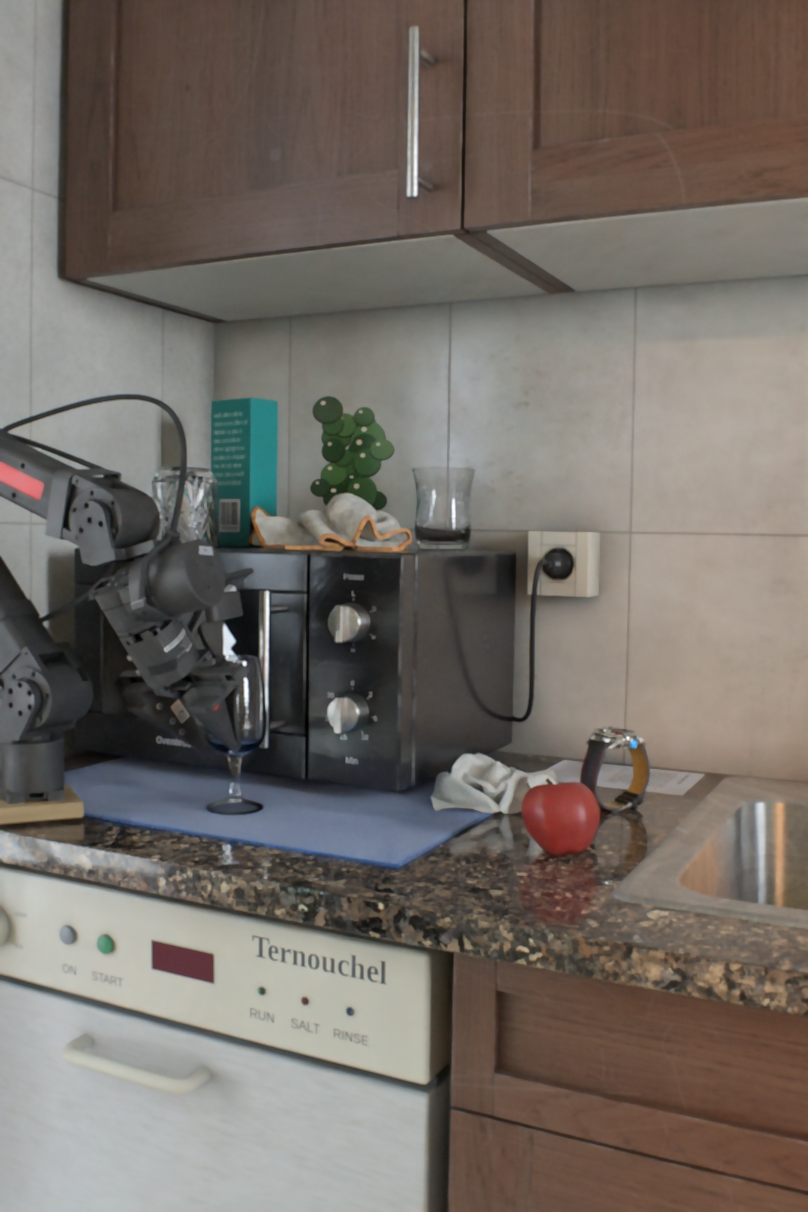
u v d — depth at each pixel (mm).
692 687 1373
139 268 1309
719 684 1358
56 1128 1101
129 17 1305
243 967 982
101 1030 1066
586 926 818
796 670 1317
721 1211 801
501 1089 875
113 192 1324
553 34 1078
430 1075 911
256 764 1235
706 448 1351
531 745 1470
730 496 1342
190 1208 1030
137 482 1521
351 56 1177
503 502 1471
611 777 1330
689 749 1378
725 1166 798
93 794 1195
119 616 1028
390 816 1126
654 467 1381
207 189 1266
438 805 1148
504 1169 877
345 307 1523
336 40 1184
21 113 1300
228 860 970
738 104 1005
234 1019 989
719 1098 806
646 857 985
